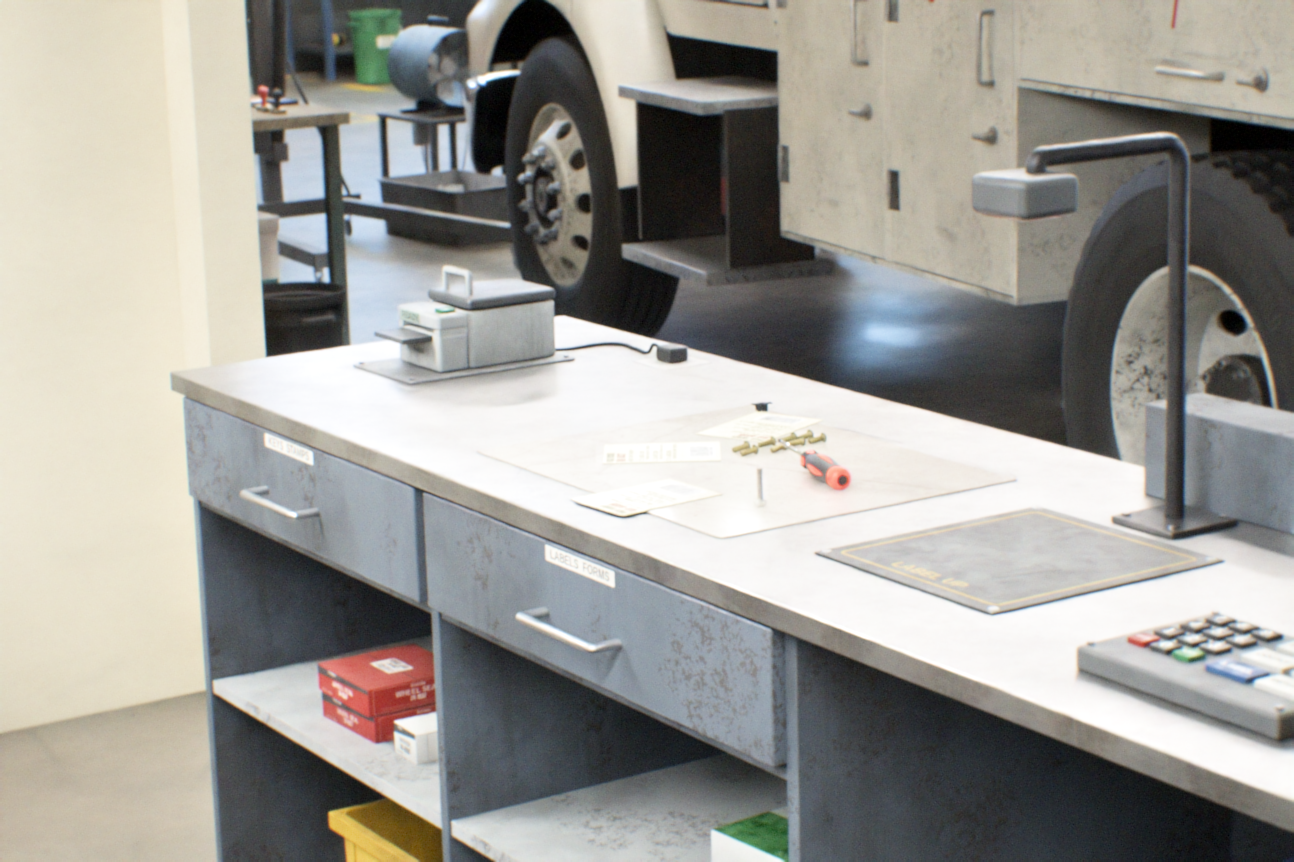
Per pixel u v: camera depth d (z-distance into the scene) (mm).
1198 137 6369
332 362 4120
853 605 2790
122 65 5326
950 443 3484
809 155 7160
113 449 5454
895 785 2935
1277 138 6556
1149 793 3149
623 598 3075
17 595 5396
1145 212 5681
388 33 18427
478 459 3471
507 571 3295
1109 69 5790
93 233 5353
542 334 4074
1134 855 3153
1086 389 5975
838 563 2947
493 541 3314
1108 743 2403
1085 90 5890
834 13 6937
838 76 6955
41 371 5343
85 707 5517
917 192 6636
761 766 2924
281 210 11573
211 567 4148
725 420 3641
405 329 4048
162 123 5392
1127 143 2919
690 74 9557
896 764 2930
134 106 5354
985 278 6377
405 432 3636
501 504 3276
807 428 3580
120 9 5304
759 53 9021
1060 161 2872
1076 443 6040
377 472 3564
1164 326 5853
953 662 2596
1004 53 6183
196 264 5382
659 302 8801
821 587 2858
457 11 20132
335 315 8261
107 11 5291
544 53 8974
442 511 3416
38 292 5312
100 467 5445
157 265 5438
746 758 2947
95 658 5510
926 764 2954
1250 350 5878
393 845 3980
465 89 9684
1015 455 3410
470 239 11394
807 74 7117
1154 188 5651
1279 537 2999
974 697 2554
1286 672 2458
